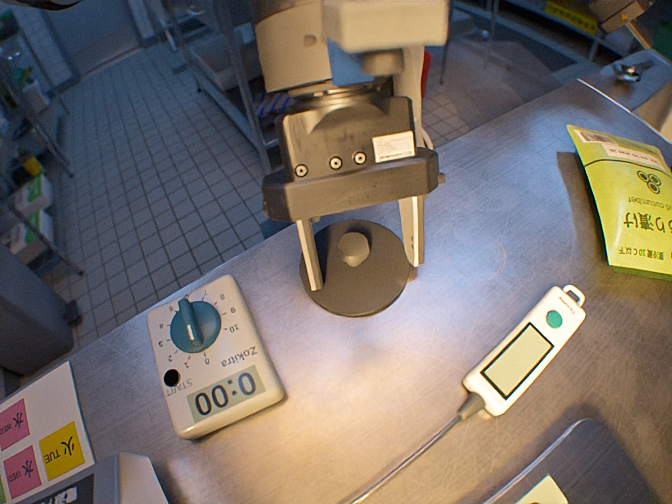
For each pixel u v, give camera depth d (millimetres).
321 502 188
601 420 191
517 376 203
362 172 207
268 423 218
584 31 2023
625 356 213
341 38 100
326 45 159
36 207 1357
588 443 171
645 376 201
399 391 224
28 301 976
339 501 187
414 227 243
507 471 185
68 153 1956
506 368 207
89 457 202
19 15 1877
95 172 1778
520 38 2334
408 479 191
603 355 217
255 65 1686
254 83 1682
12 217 1292
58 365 249
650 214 239
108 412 226
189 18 2537
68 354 1154
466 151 347
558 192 308
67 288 1333
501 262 271
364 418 216
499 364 209
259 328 258
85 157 1888
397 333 247
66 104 2441
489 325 243
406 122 200
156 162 1744
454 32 1792
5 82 1188
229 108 1601
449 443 201
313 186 206
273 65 177
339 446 207
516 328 223
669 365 201
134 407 228
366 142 202
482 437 200
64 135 2114
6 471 188
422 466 195
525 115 380
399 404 219
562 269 261
